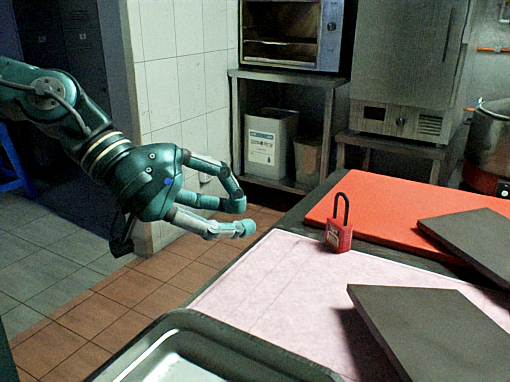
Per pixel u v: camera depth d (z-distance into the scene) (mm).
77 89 456
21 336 1532
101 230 2237
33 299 1719
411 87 1814
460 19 1637
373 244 639
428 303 467
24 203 2514
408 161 2525
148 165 451
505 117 1721
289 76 2050
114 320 1615
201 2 1941
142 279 1853
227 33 2165
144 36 1689
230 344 412
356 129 2040
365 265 583
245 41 2236
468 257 557
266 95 2663
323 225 674
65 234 2194
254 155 2417
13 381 848
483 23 2095
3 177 2708
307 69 2107
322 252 612
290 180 2391
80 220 2334
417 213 703
